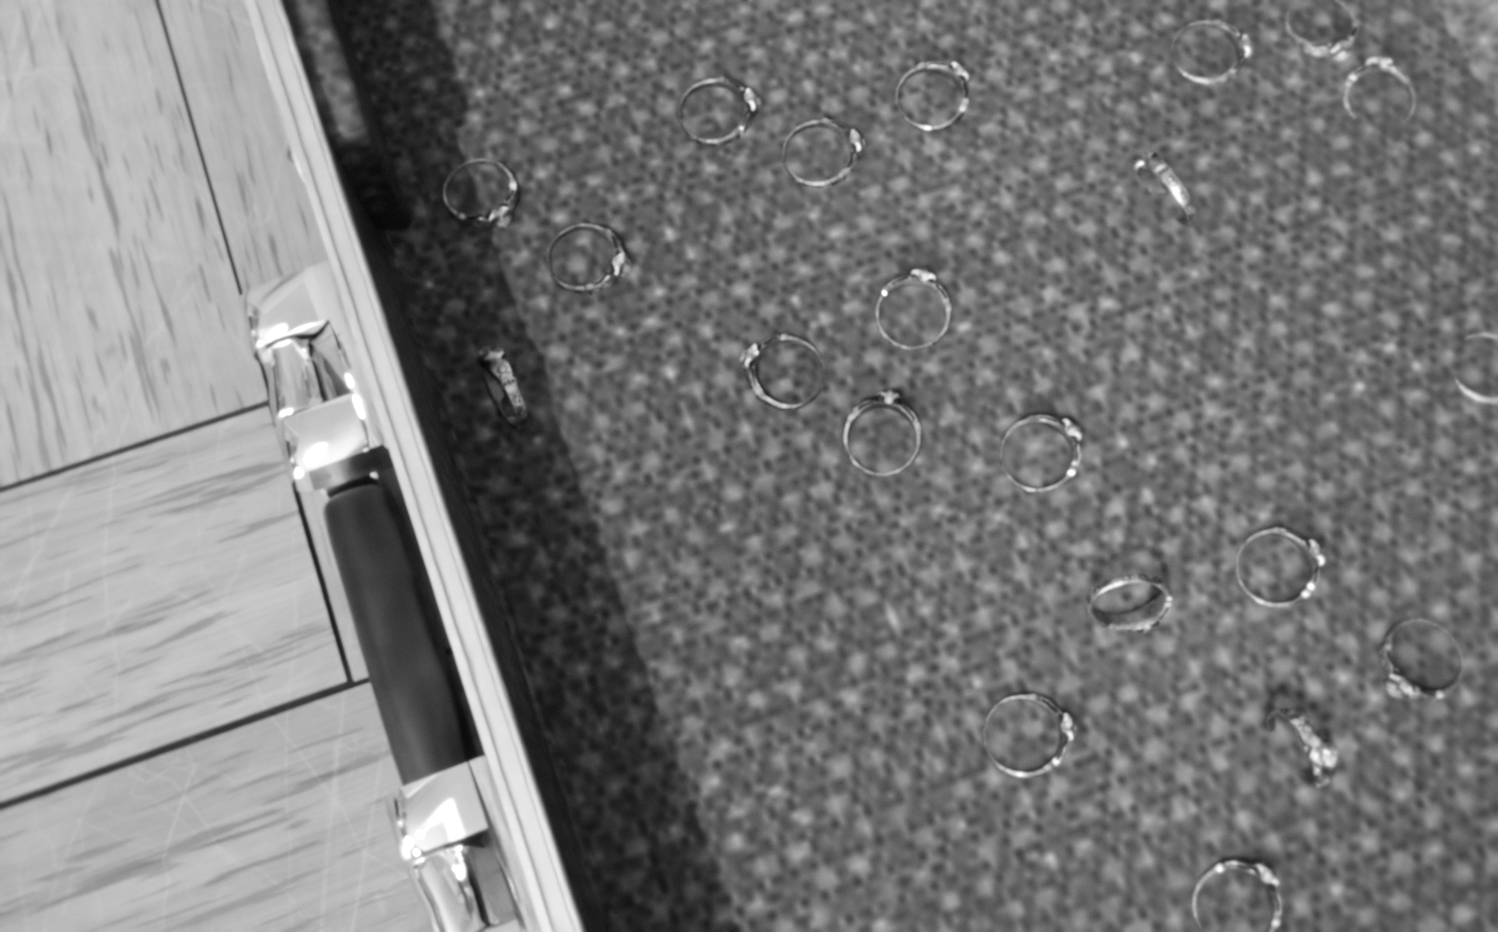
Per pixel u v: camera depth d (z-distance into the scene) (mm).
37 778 333
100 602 346
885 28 389
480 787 275
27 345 365
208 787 333
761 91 383
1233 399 358
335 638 345
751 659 338
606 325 363
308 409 298
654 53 386
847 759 331
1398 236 371
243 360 364
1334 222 373
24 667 341
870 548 346
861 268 368
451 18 389
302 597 346
